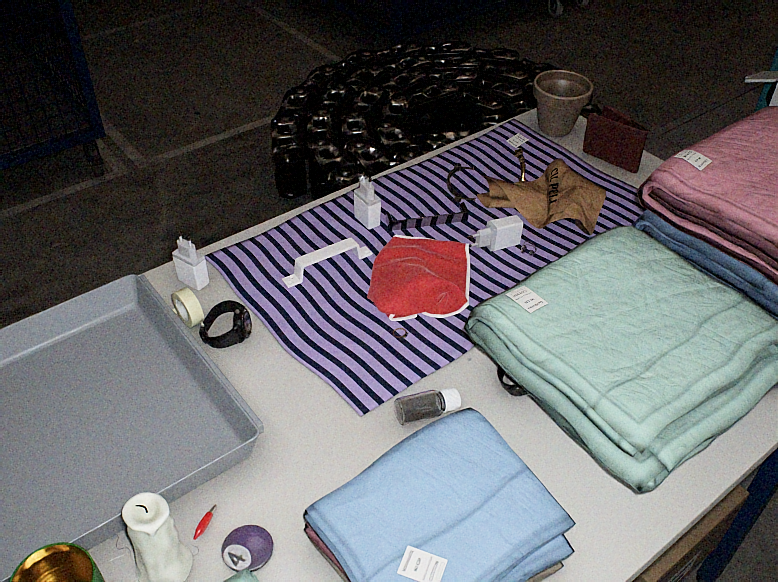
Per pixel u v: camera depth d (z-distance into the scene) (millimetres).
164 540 752
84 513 857
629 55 3795
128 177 2932
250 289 1139
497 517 770
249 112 3312
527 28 4011
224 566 818
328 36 3896
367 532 762
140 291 1089
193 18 4042
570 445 943
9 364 1021
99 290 1070
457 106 2984
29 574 741
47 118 2679
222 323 1091
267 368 1029
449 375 1025
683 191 995
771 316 906
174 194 2853
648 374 834
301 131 2778
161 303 1048
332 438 946
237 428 935
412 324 1091
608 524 863
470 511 775
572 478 908
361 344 1060
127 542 836
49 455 914
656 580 1295
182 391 992
